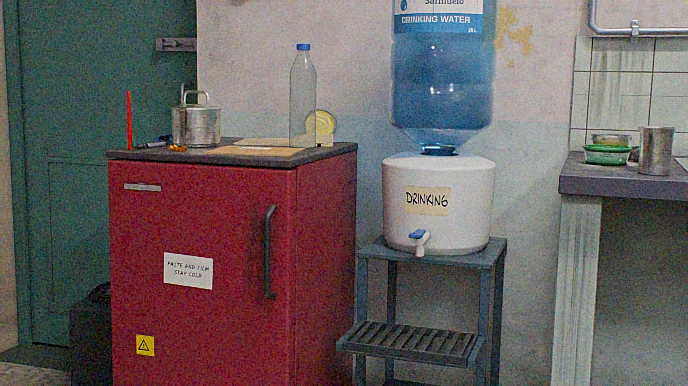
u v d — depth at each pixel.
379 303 2.311
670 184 1.497
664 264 2.051
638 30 1.953
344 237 2.162
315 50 2.265
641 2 1.982
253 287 1.812
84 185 2.788
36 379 2.626
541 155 2.109
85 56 2.714
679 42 1.957
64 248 2.852
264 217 1.733
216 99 2.384
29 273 2.916
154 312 1.904
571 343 1.636
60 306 2.893
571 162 1.787
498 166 2.148
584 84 2.039
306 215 1.861
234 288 1.827
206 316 1.861
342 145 2.121
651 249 2.055
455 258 1.863
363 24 2.210
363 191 2.279
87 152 2.765
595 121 2.043
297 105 2.305
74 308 2.431
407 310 2.287
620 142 1.899
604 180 1.533
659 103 1.990
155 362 1.923
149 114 2.668
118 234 1.906
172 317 1.891
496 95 2.124
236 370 1.856
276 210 1.767
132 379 1.951
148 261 1.890
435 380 2.290
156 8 2.604
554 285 2.146
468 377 2.258
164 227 1.863
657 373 2.094
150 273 1.893
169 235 1.862
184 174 1.827
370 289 2.314
